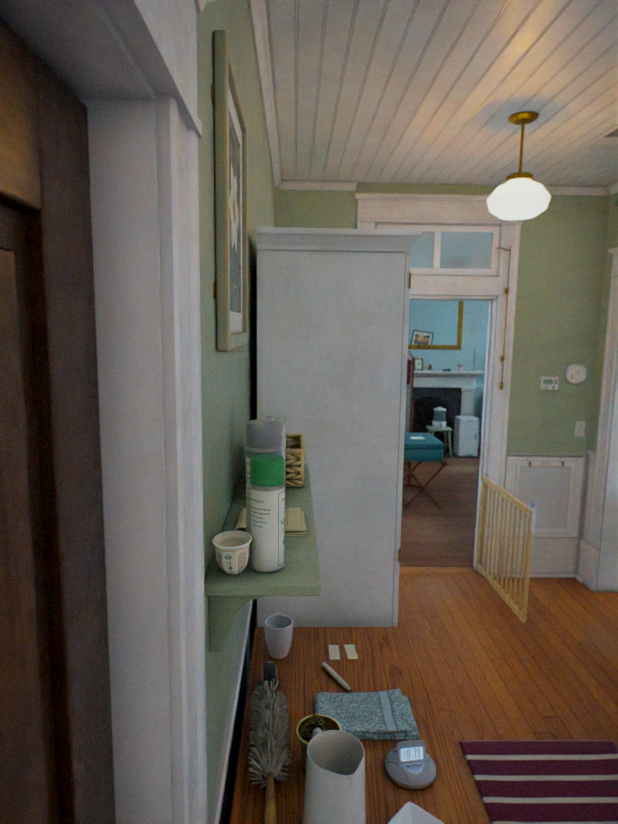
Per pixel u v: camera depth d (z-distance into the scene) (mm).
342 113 2556
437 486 6551
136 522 625
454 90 2293
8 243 435
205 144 885
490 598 3846
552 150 3045
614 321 3742
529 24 1790
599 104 2417
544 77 2165
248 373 1761
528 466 4070
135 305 592
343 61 2055
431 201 3793
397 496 1848
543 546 4162
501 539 4159
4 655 423
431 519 5417
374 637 1751
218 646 970
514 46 1930
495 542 3877
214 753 1056
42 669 501
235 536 956
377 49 1963
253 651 1668
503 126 2694
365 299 1751
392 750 1254
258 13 1706
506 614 3632
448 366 8252
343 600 1892
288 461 1418
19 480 443
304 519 1181
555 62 2042
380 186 3793
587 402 4036
